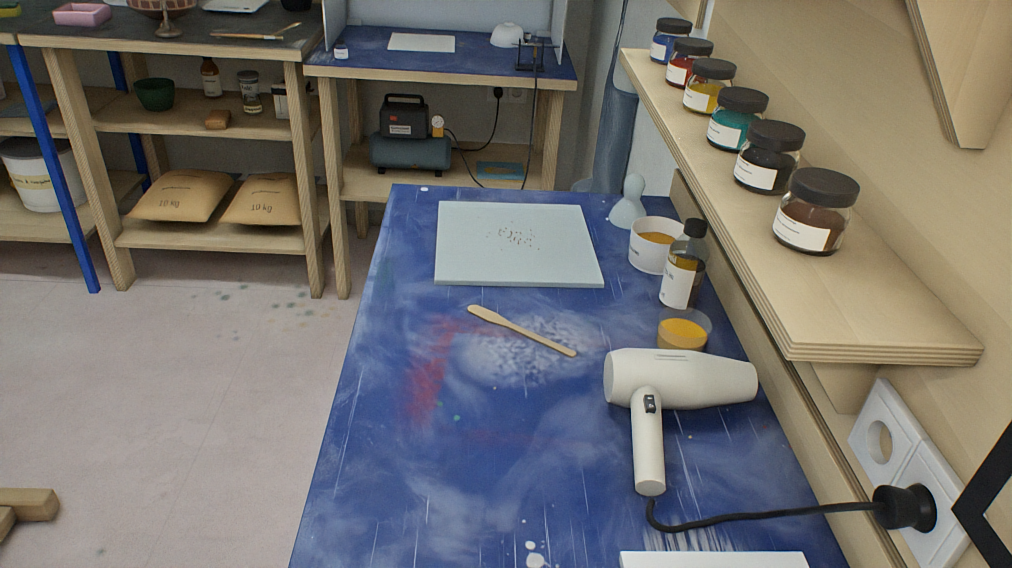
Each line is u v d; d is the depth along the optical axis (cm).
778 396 83.1
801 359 51.0
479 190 130.2
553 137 213.9
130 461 180.5
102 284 245.3
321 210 260.2
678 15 138.7
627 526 68.9
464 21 235.9
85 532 162.3
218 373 210.7
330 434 76.6
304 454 186.3
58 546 158.8
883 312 53.9
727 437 80.1
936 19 46.3
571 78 200.1
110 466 178.8
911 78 60.9
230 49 192.8
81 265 233.6
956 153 54.8
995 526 49.3
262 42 196.6
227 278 253.4
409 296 99.8
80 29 195.8
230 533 164.6
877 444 63.4
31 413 192.3
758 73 94.3
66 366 209.0
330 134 211.6
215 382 207.3
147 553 158.8
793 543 68.5
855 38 70.3
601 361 90.2
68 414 192.8
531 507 70.1
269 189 244.3
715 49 112.0
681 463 76.3
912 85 60.7
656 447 73.0
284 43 197.2
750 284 58.1
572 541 67.0
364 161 247.4
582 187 202.5
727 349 94.1
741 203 68.6
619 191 181.2
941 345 50.7
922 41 48.0
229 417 195.8
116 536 161.9
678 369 79.5
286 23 215.9
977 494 46.2
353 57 203.7
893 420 59.6
